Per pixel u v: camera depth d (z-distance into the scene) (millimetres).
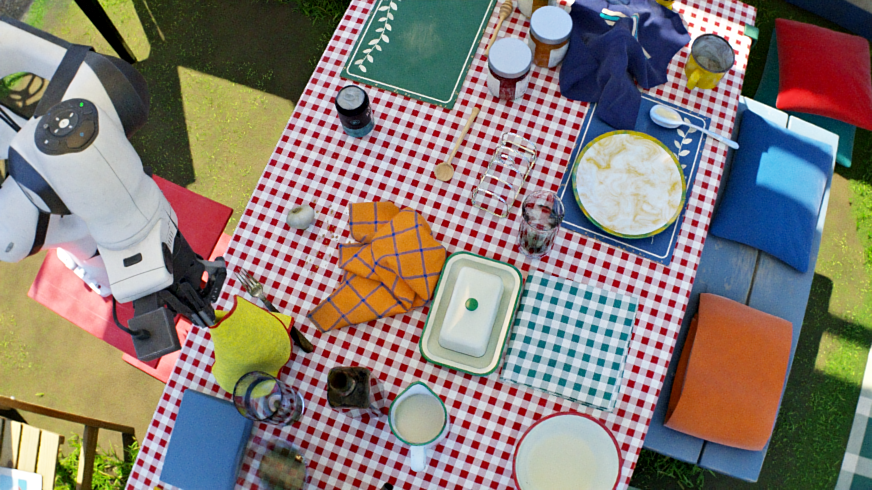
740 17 1371
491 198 1261
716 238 1529
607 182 1257
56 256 1356
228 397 1162
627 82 1274
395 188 1271
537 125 1303
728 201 1521
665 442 1395
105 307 1320
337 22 2256
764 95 2049
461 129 1304
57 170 612
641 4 1378
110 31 2050
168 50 2249
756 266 1515
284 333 1084
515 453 1061
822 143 1565
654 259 1213
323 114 1322
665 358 1163
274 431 1143
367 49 1358
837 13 2121
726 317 1418
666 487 1783
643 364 1162
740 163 1544
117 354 1934
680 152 1274
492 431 1136
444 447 1130
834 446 1790
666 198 1239
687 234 1230
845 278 1943
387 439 1136
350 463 1125
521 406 1147
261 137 2134
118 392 1899
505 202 1201
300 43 2236
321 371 1173
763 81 2085
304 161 1293
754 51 2190
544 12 1257
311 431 1142
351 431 1141
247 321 987
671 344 1170
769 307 1475
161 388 1902
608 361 1161
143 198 692
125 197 664
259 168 2102
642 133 1265
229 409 1134
